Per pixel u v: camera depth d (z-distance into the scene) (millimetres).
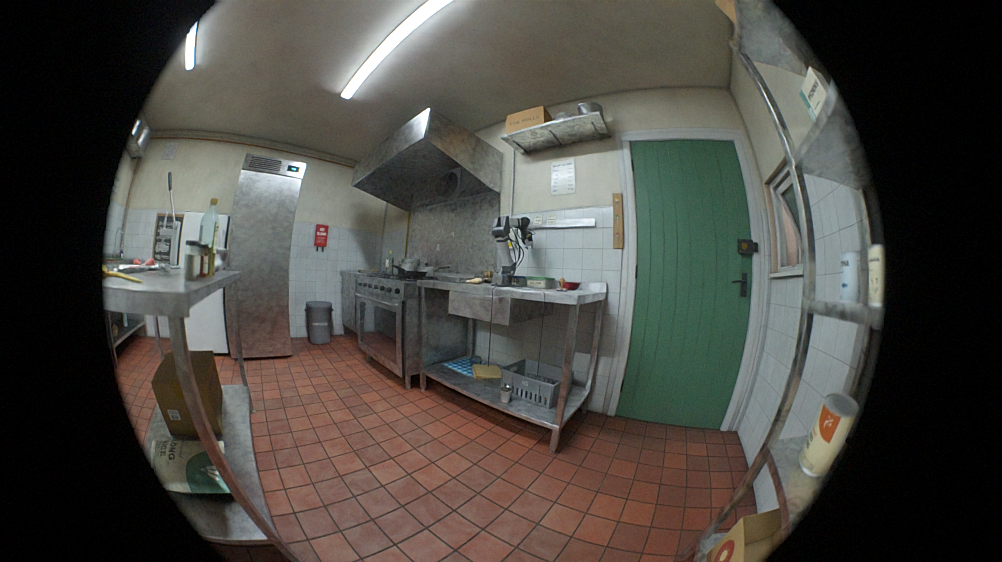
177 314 148
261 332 1570
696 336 1177
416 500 699
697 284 1195
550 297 1139
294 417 1007
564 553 436
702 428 1038
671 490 624
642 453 980
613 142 1530
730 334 1022
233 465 304
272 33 490
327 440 933
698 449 847
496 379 1723
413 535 503
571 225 1723
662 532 397
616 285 1533
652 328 1371
